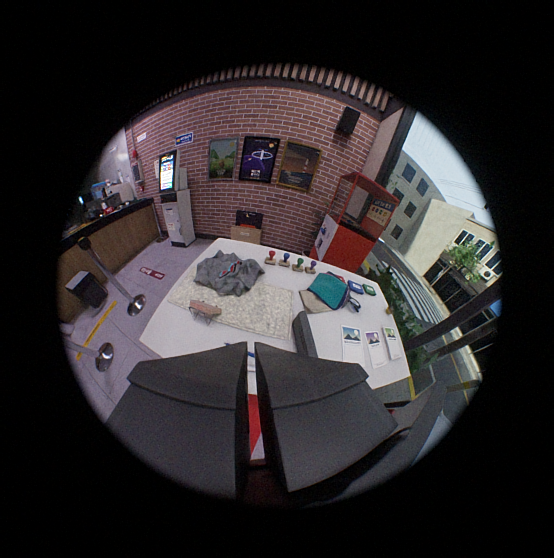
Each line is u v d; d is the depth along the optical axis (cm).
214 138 66.0
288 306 37.7
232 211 150.1
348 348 31.2
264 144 77.7
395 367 26.6
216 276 35.1
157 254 136.5
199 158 84.1
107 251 64.8
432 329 23.2
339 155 75.6
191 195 126.1
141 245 133.4
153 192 107.2
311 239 170.5
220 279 33.5
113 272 83.0
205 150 76.8
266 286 41.3
